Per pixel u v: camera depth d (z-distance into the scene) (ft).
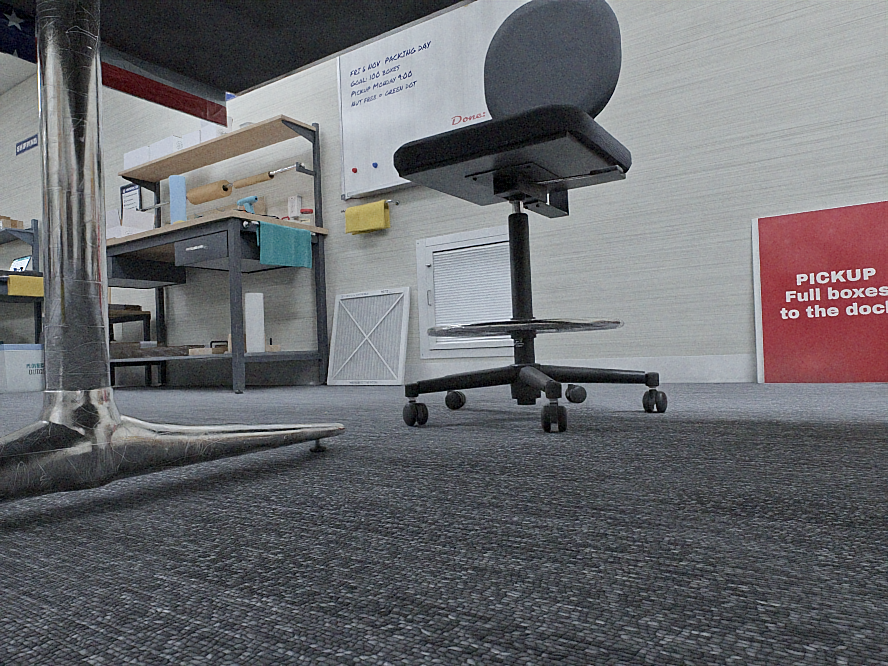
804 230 6.959
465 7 9.447
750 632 1.121
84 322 2.311
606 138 4.401
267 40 4.545
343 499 2.280
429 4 4.162
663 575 1.411
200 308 13.185
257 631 1.211
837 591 1.283
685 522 1.813
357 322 10.571
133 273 11.730
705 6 7.596
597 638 1.123
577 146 4.173
